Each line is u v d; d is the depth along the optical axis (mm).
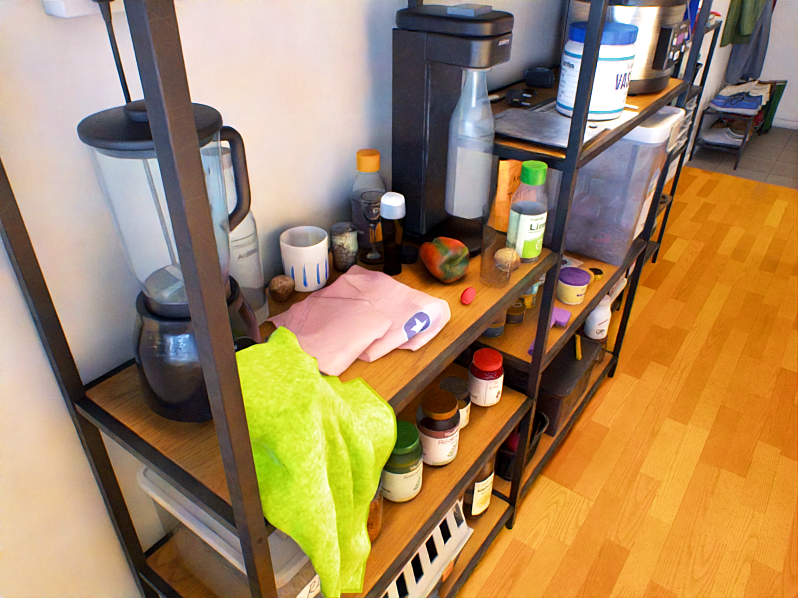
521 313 1458
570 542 1596
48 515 872
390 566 1014
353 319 926
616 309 2529
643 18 1359
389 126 1233
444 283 1062
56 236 747
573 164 1066
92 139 576
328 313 951
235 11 849
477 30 925
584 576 1515
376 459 801
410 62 1021
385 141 1238
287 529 653
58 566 916
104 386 825
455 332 938
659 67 1413
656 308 2550
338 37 1031
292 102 994
